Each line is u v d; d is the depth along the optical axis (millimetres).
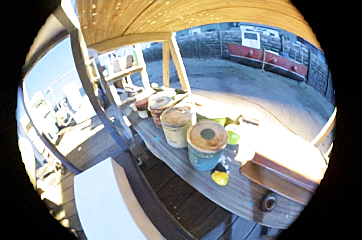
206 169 254
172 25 397
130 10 149
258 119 355
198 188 218
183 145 339
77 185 156
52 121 884
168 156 325
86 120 1202
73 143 761
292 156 142
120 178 244
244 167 222
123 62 912
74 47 127
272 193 117
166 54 697
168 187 434
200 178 243
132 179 298
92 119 1190
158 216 182
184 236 118
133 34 407
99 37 243
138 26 308
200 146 205
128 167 343
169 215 193
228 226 185
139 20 245
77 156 602
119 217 114
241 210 126
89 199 131
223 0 117
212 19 300
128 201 174
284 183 108
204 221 247
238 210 130
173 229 141
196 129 253
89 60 1540
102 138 815
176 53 623
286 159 151
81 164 531
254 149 245
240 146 301
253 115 366
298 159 115
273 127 319
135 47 870
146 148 681
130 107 683
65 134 944
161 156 328
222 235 149
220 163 270
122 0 87
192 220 263
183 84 749
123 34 348
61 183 275
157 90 882
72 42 112
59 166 427
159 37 525
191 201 353
